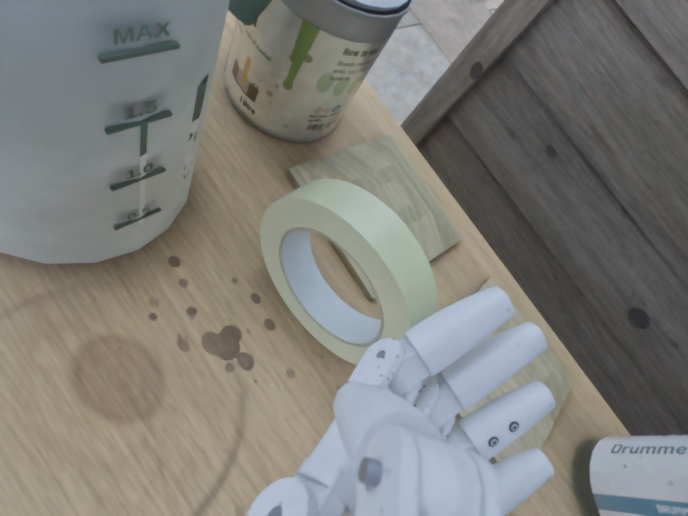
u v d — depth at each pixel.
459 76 0.579
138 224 0.213
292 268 0.262
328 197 0.202
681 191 0.470
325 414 0.266
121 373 0.224
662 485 0.275
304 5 0.236
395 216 0.201
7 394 0.200
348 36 0.251
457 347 0.110
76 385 0.214
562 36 0.482
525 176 0.591
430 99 0.628
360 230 0.189
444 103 0.614
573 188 0.552
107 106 0.132
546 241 0.614
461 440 0.127
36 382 0.207
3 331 0.209
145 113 0.145
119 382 0.222
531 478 0.129
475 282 0.372
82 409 0.211
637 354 0.595
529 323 0.124
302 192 0.212
